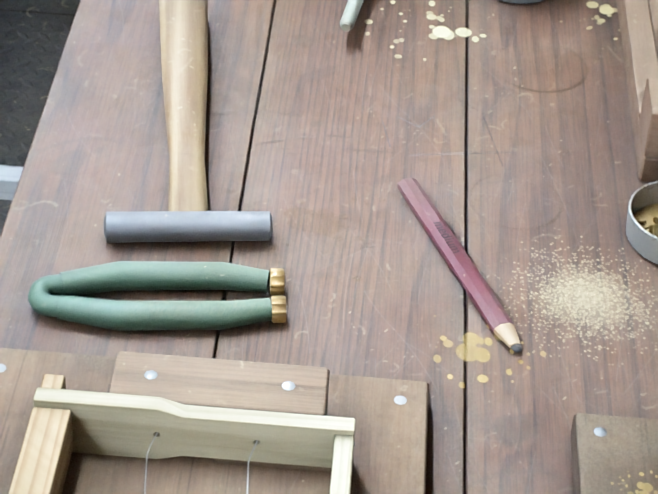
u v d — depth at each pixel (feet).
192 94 3.726
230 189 3.596
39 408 2.842
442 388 3.162
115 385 2.898
